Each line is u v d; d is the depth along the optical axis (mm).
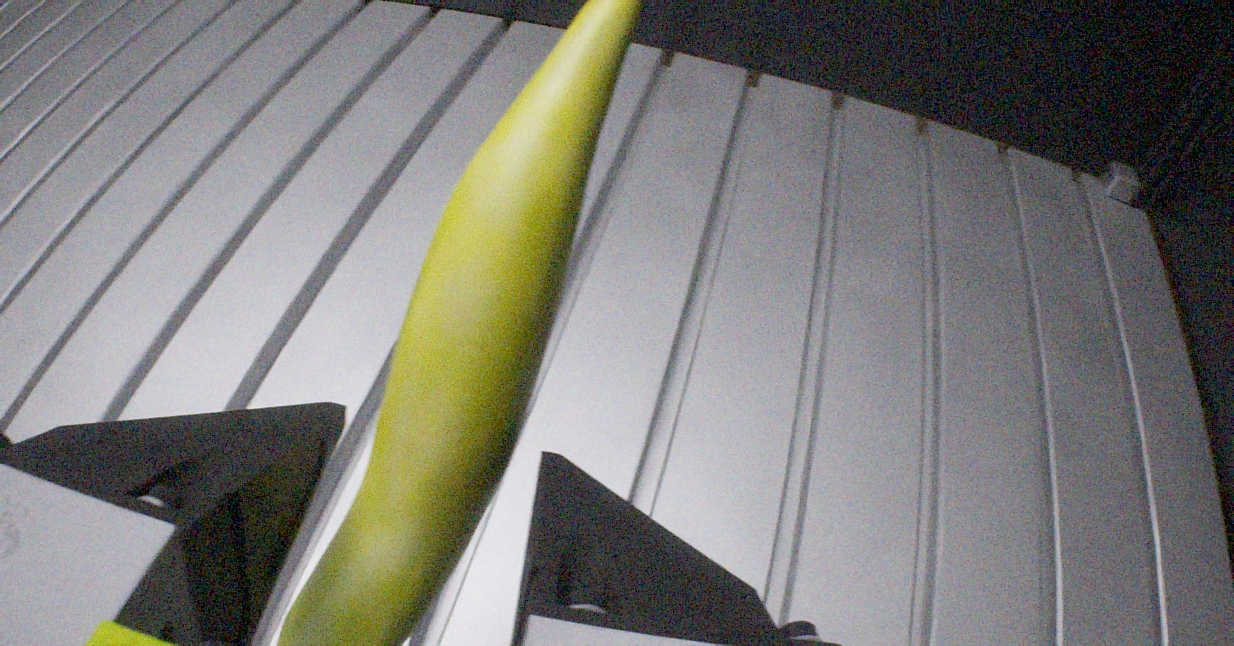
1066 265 348
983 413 288
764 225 348
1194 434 284
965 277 336
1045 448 283
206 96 396
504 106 395
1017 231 370
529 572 88
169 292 303
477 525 120
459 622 227
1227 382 282
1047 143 398
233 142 369
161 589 62
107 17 468
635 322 307
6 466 63
